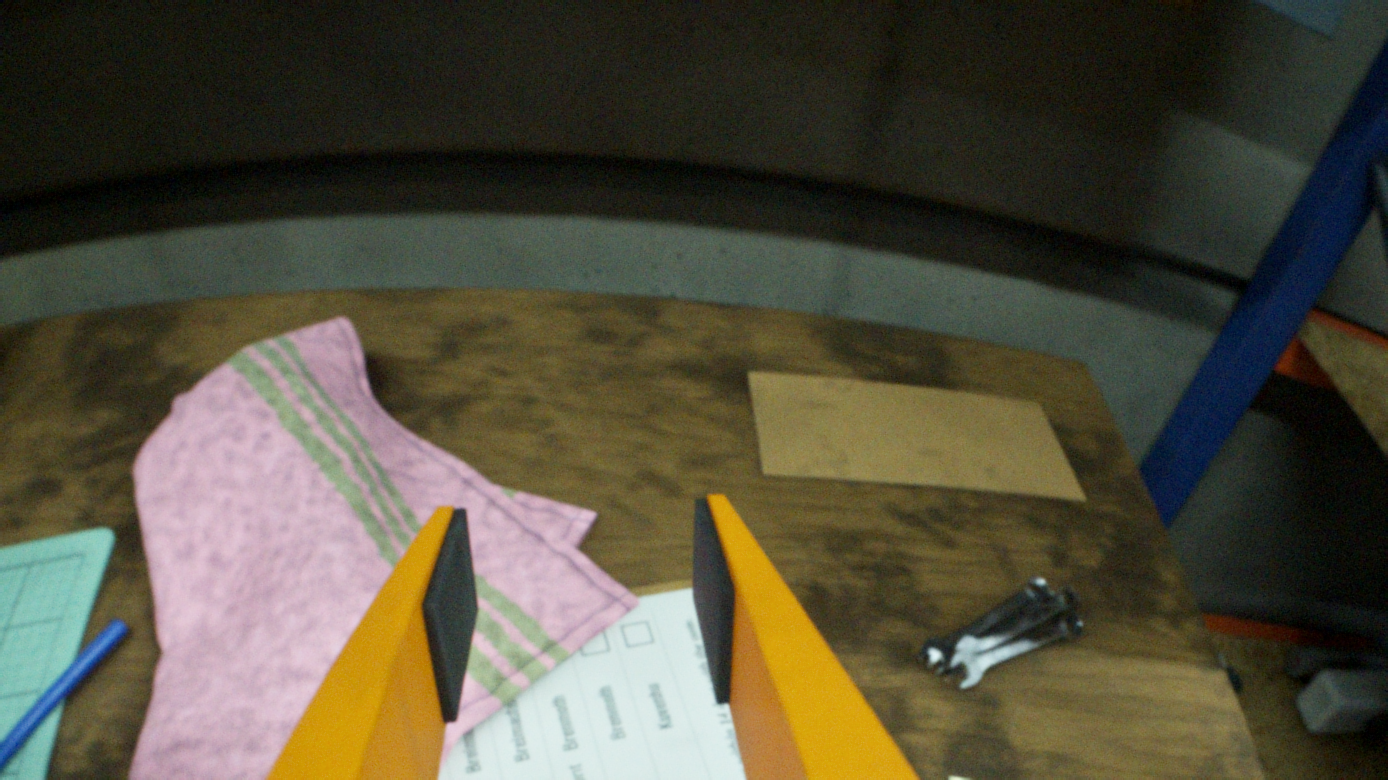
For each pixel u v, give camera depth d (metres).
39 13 0.273
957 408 0.592
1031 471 0.572
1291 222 0.552
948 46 0.454
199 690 0.319
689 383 0.544
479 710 0.368
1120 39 0.448
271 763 0.304
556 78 0.443
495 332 0.535
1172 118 0.500
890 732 0.430
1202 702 0.496
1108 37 0.447
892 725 0.433
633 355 0.549
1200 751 0.475
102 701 0.332
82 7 0.285
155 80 0.353
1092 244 0.610
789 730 0.080
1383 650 0.980
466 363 0.511
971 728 0.443
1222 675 0.514
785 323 0.610
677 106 0.476
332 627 0.342
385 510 0.401
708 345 0.573
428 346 0.514
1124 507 0.581
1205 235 0.590
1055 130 0.512
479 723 0.375
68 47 0.303
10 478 0.380
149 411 0.433
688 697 0.409
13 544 0.359
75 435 0.409
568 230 0.548
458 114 0.450
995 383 0.629
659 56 0.442
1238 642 1.001
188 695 0.316
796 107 0.488
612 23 0.416
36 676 0.324
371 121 0.437
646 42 0.432
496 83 0.437
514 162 0.501
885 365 0.607
